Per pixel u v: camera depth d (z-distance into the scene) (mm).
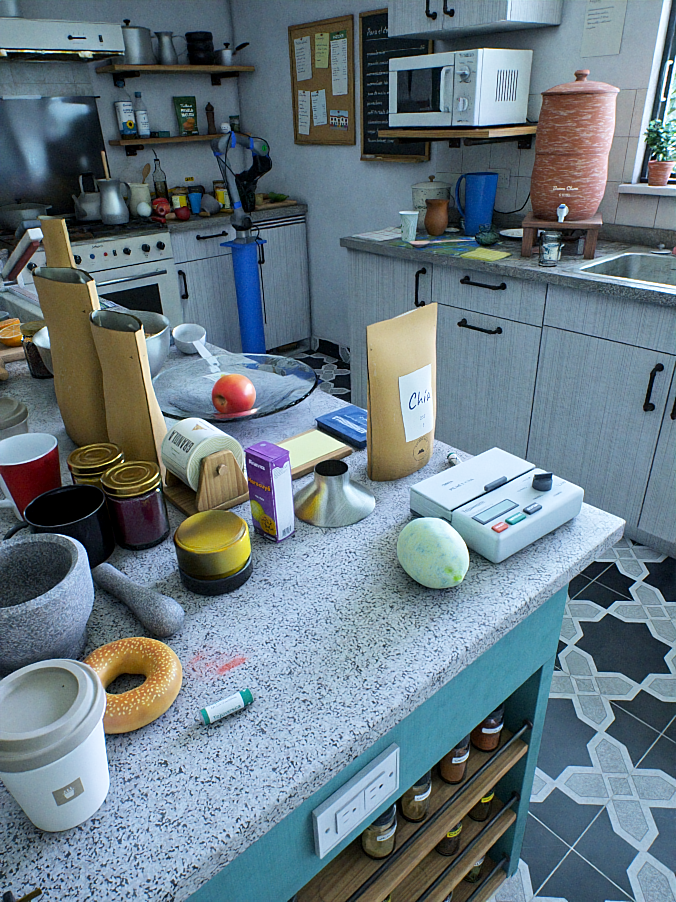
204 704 592
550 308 2116
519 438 2398
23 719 459
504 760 983
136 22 3365
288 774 527
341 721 570
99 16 3244
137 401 867
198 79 3680
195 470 838
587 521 828
